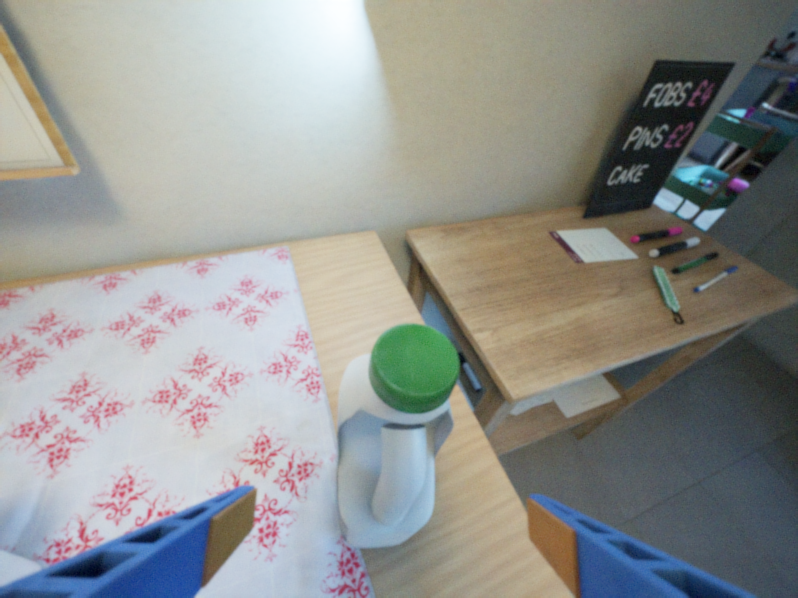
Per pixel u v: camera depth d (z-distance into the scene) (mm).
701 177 1916
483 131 578
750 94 2758
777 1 591
